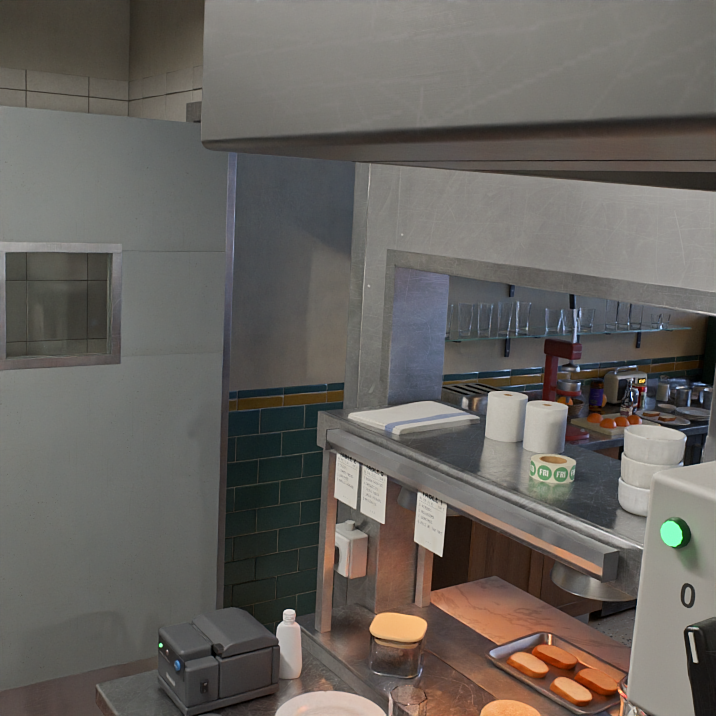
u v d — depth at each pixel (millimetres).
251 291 3488
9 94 2893
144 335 2648
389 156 235
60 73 2968
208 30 247
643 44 129
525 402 1668
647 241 1351
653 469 1271
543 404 1622
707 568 341
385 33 180
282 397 3644
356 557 1998
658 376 4924
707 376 5036
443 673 1755
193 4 2632
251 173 3404
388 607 2020
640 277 1365
